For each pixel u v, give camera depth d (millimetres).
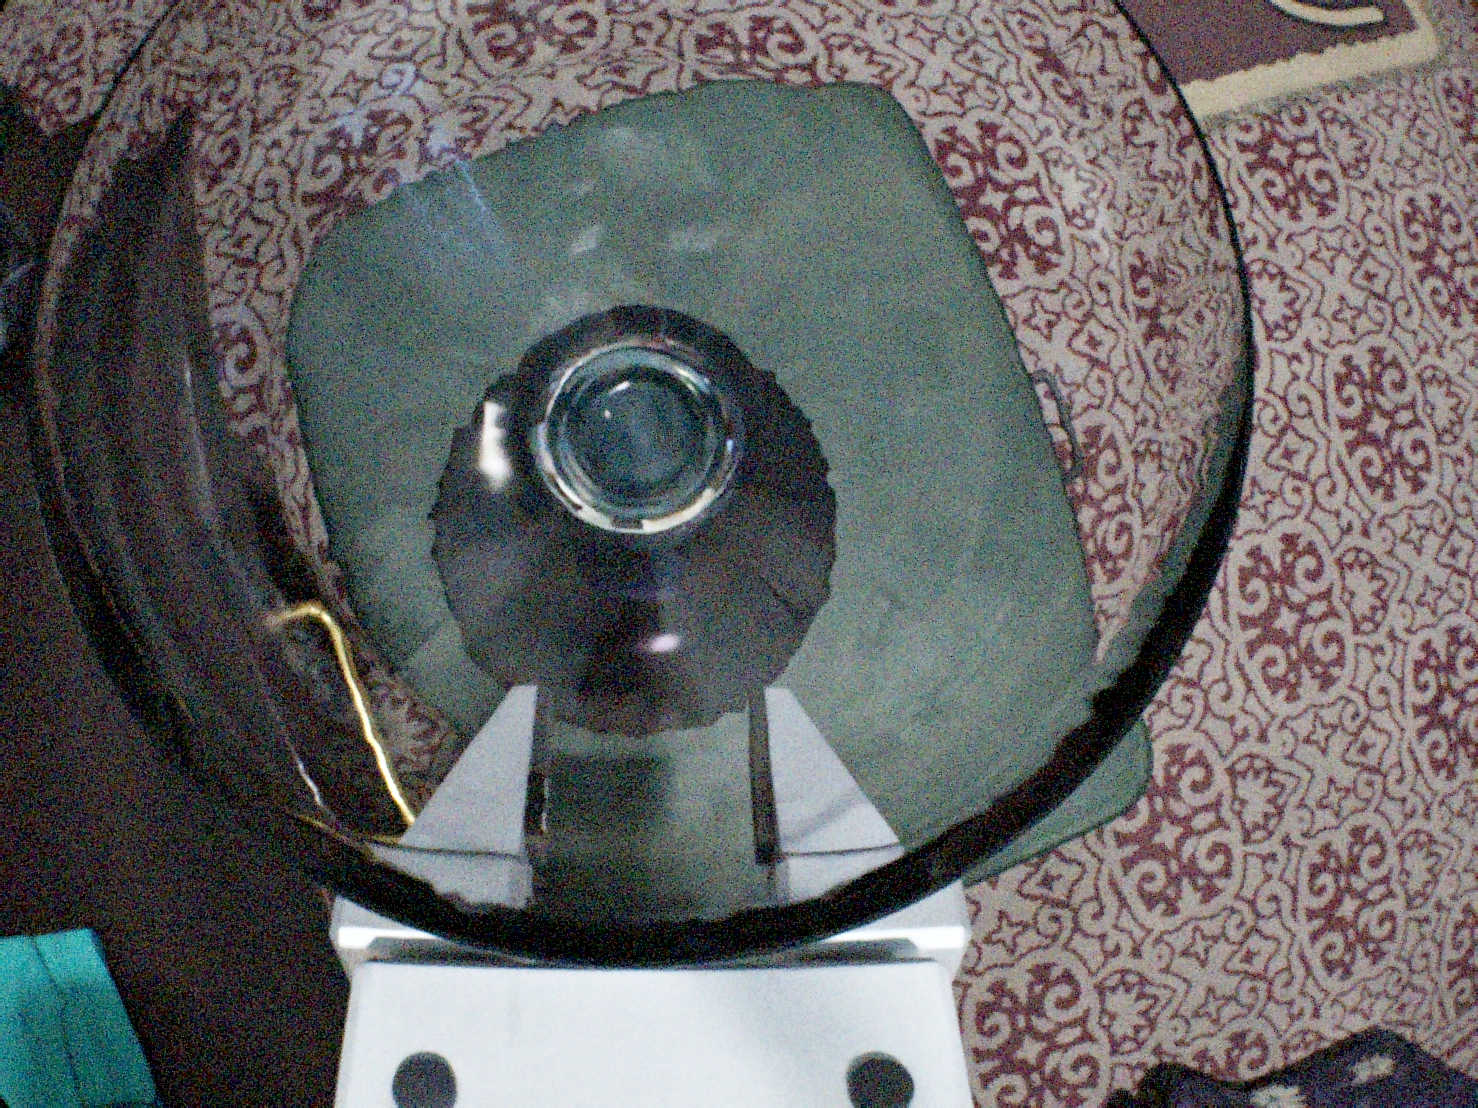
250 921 394
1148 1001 1008
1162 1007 1008
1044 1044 997
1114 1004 1005
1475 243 1112
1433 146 1120
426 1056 96
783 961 120
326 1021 393
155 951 390
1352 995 1023
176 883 393
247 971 392
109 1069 378
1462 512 1078
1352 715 1047
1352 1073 901
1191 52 1094
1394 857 1039
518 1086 95
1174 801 1026
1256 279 1080
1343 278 1090
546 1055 97
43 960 380
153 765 397
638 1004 102
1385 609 1060
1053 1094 993
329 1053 392
